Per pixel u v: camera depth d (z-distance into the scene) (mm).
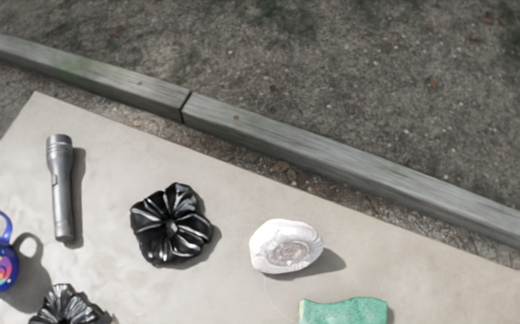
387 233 630
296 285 599
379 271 605
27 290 592
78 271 608
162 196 640
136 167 683
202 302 590
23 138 713
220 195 661
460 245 1602
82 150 699
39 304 583
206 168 681
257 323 576
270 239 548
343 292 593
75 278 603
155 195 635
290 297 592
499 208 1550
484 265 603
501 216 1535
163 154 693
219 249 624
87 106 1914
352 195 1704
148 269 610
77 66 1880
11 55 1970
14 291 591
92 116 729
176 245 604
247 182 670
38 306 582
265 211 649
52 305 554
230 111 1753
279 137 1697
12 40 1990
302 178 1735
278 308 585
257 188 665
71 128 719
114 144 703
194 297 593
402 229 632
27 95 1959
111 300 589
